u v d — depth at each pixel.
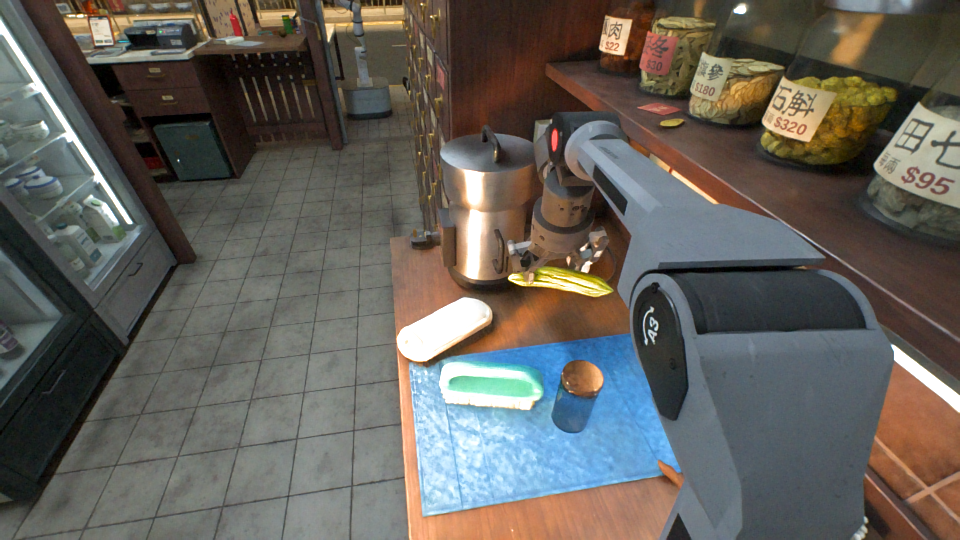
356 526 1.241
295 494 1.316
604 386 0.635
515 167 0.640
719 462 0.171
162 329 1.895
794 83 0.374
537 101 0.818
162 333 1.875
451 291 0.820
